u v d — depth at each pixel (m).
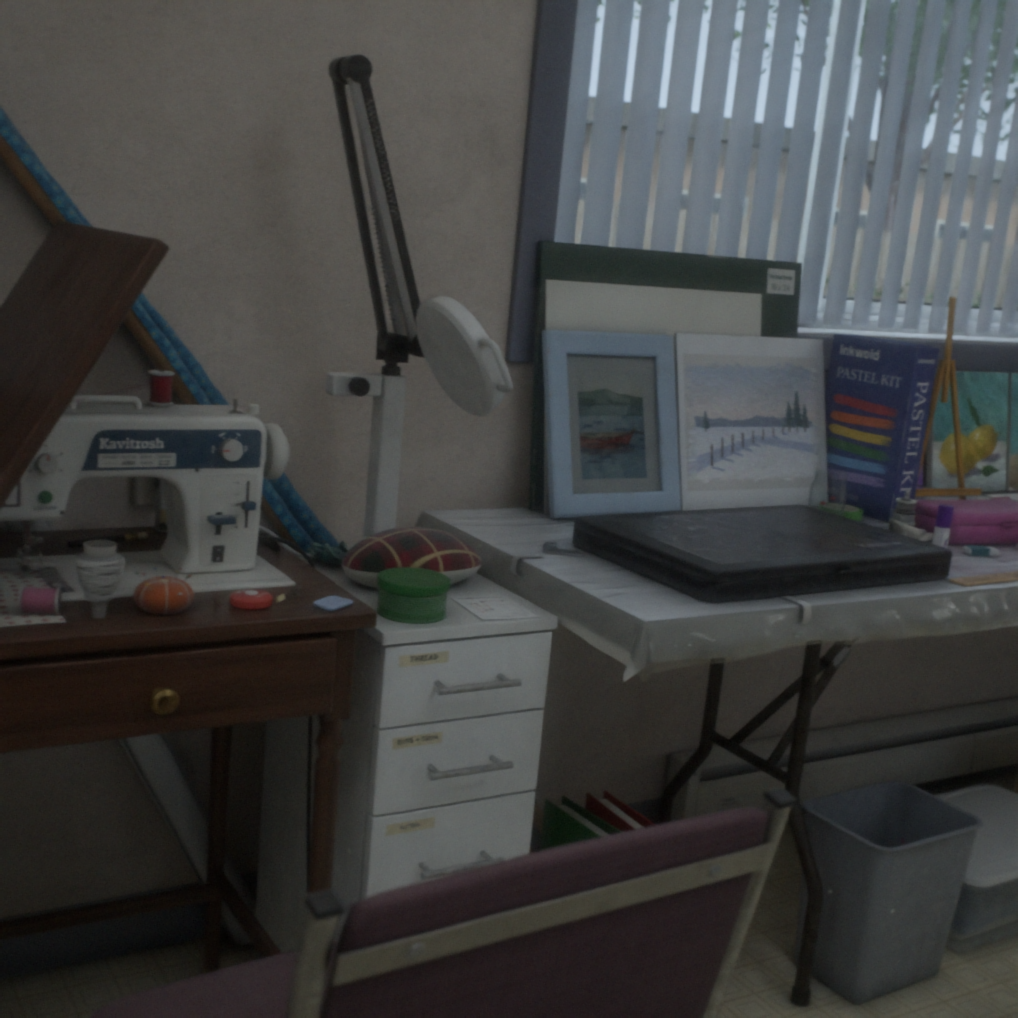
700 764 2.366
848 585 1.900
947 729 3.070
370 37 1.984
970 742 3.018
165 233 1.899
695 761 2.361
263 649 1.517
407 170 2.066
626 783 2.617
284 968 1.325
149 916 2.147
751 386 2.429
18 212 1.792
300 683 1.553
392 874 1.760
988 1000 2.222
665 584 1.843
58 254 1.620
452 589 1.883
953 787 3.118
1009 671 3.164
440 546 1.860
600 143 2.298
